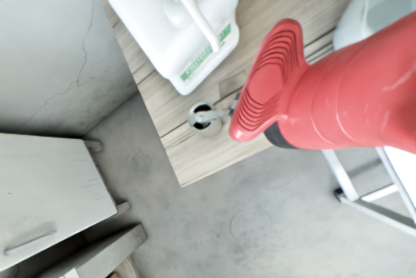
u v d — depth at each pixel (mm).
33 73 785
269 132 234
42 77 824
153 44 350
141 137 1365
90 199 1154
